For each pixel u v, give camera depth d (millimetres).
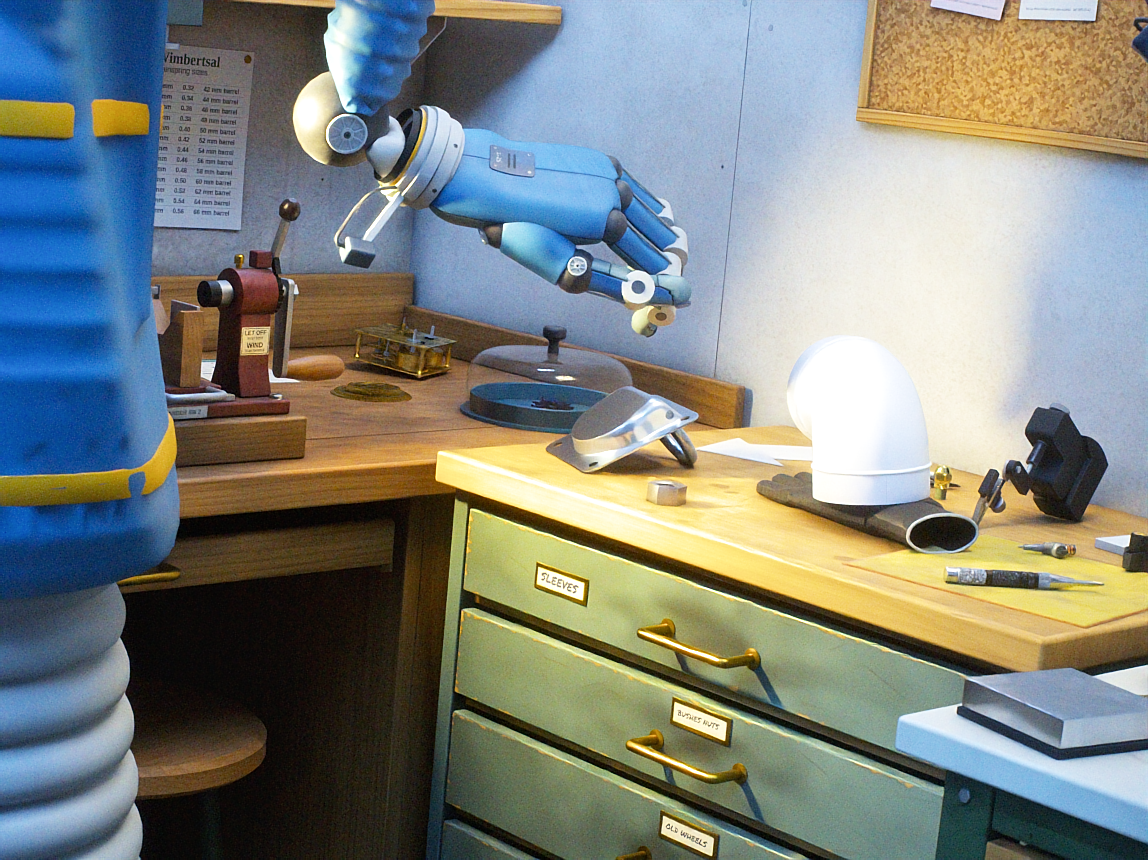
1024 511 2169
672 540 1993
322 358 2300
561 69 2793
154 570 2136
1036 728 1505
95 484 1452
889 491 1985
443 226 2977
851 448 1988
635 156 2705
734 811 1987
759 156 2558
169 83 2754
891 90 2396
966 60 2321
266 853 2539
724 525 2004
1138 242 2192
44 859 1562
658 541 2006
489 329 2878
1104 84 2198
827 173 2484
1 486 1419
